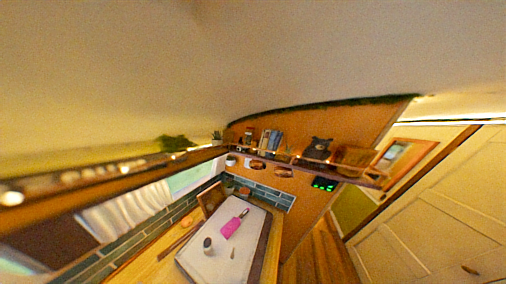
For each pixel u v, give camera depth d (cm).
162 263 44.0
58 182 19.4
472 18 10.0
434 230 62.2
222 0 7.3
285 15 9.1
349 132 44.5
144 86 17.8
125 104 22.1
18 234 14.3
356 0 8.2
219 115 48.0
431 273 57.8
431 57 15.8
